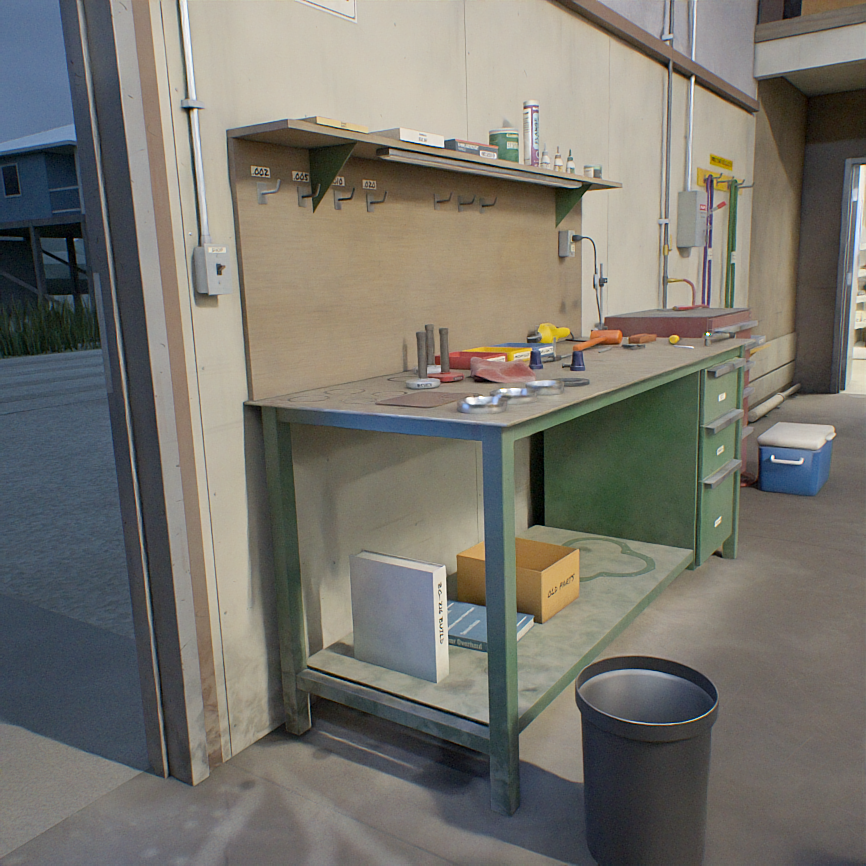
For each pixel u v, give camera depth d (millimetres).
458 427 1702
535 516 3404
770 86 6046
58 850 1765
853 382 8083
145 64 1712
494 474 1667
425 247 2563
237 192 1917
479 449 2978
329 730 2183
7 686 2503
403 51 2423
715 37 4879
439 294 2648
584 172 3327
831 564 3257
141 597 1917
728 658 2508
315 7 2106
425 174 2532
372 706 1995
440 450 2762
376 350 2399
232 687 2057
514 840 1739
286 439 2031
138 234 1715
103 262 1767
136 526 1877
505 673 1743
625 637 2671
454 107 2667
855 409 6619
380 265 2383
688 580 3138
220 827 1815
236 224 1936
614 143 3769
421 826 1793
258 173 1965
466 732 1841
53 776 2035
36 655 2705
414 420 1763
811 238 7331
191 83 1786
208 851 1741
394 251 2433
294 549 2088
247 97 1945
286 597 2091
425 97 2531
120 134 1683
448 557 2860
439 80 2586
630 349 2969
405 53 2432
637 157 4016
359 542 2436
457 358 2530
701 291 5072
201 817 1851
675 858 1585
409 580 2036
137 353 1785
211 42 1847
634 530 3064
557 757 2027
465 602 2521
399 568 2047
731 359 3094
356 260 2292
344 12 2197
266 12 1974
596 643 2237
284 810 1864
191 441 1886
